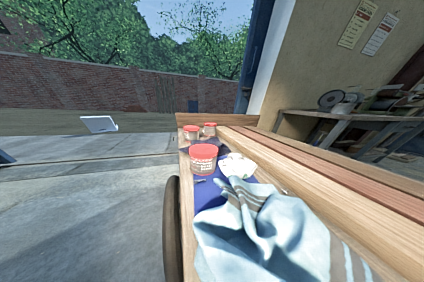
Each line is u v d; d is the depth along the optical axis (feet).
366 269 0.426
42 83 14.034
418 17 3.115
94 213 2.090
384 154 4.399
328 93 2.940
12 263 1.427
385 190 0.755
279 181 0.937
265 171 1.078
